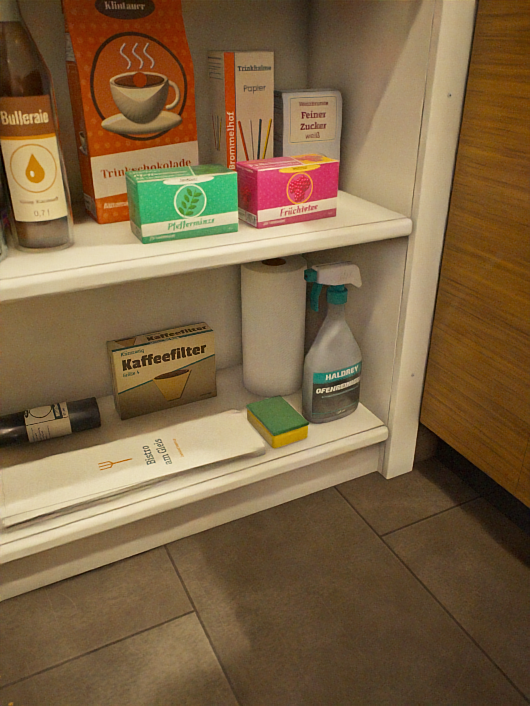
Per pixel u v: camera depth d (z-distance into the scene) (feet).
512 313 2.591
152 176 2.418
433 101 2.543
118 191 2.676
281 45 3.201
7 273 2.173
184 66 2.587
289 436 3.164
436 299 3.118
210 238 2.531
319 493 3.377
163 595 2.773
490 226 2.598
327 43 3.104
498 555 2.983
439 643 2.558
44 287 2.159
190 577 2.863
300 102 2.939
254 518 3.206
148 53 2.523
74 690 2.376
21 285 2.122
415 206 2.766
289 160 2.706
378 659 2.493
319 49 3.177
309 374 3.223
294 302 3.358
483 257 2.671
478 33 2.442
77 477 2.870
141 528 2.933
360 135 3.020
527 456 2.686
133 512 2.772
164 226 2.458
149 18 2.524
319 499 3.334
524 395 2.627
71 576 2.866
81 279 2.206
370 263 3.173
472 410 2.941
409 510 3.259
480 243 2.669
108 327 3.436
